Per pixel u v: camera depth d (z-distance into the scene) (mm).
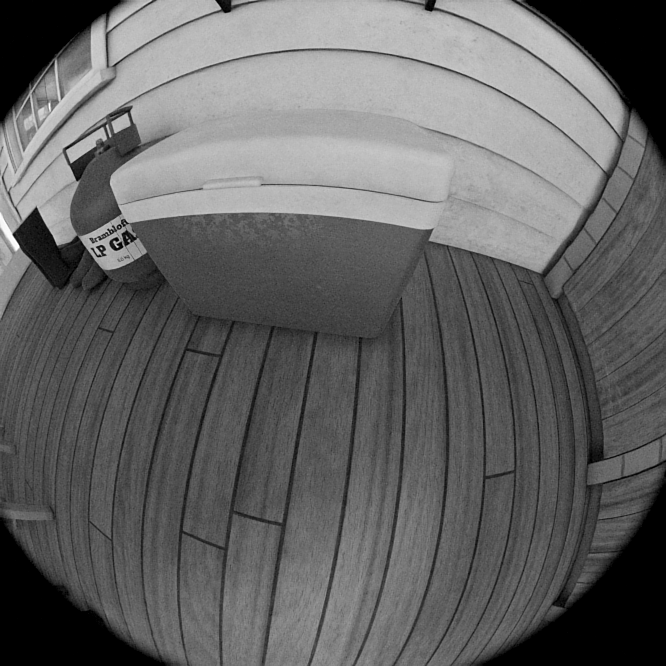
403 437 358
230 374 415
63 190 471
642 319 154
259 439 353
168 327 466
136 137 282
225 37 191
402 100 327
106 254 359
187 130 276
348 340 460
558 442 307
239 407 382
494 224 544
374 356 442
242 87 325
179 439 339
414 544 247
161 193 211
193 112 363
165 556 199
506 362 431
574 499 203
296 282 340
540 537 182
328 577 217
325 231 252
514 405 374
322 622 150
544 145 275
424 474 319
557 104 151
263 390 401
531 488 265
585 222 377
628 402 168
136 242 387
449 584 180
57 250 475
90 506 206
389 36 191
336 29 192
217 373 414
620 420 180
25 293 553
